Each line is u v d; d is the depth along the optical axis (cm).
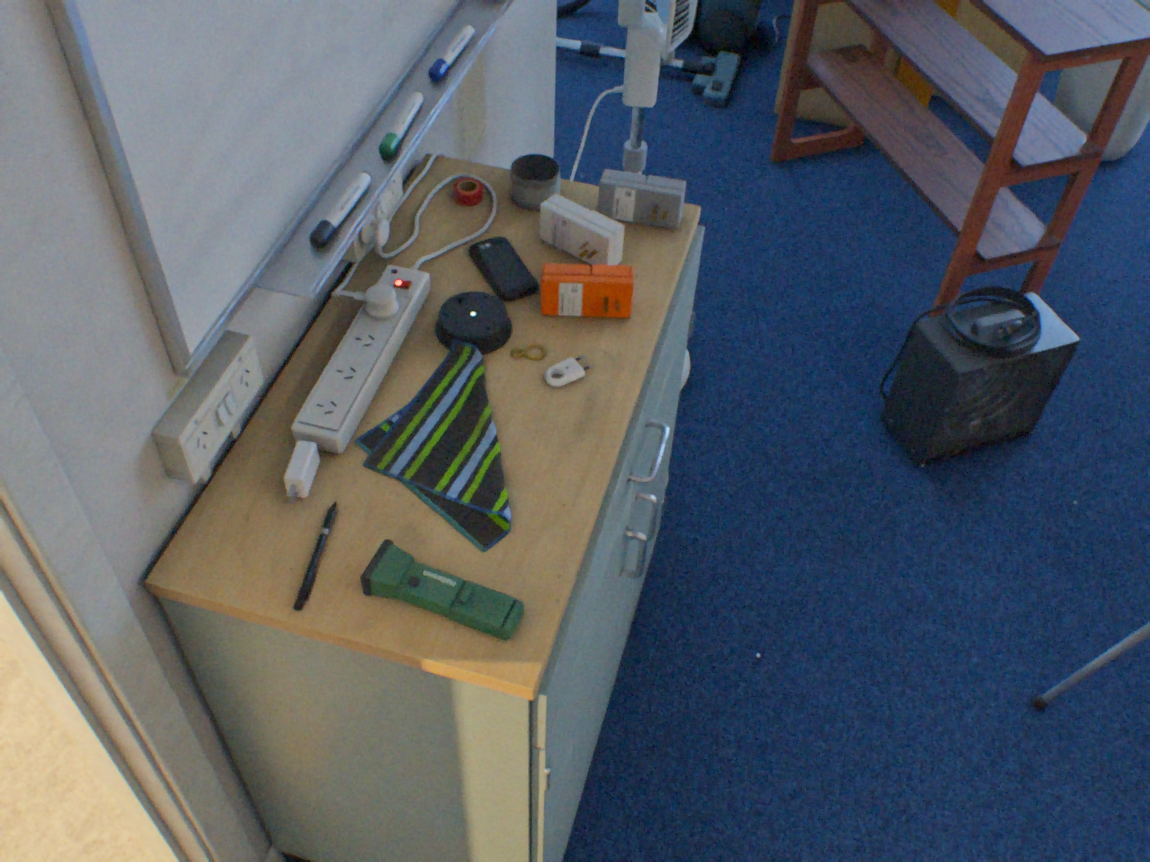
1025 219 249.4
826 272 281.6
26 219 86.0
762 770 191.4
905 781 190.9
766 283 278.0
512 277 145.6
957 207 251.6
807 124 326.8
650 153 314.5
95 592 105.2
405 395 132.6
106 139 91.2
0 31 78.9
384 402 131.7
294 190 127.1
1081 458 241.9
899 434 241.8
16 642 111.1
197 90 103.1
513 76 206.0
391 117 144.9
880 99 281.3
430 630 111.0
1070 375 259.1
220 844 149.5
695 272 162.8
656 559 220.6
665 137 320.1
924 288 278.5
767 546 223.5
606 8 370.2
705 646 207.6
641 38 192.3
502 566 116.5
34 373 91.2
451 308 139.2
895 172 311.8
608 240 144.5
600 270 139.6
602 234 144.6
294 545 117.5
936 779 191.3
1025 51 321.8
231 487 122.4
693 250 156.4
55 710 122.9
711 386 253.3
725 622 211.2
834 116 325.0
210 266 112.7
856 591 216.8
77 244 92.8
